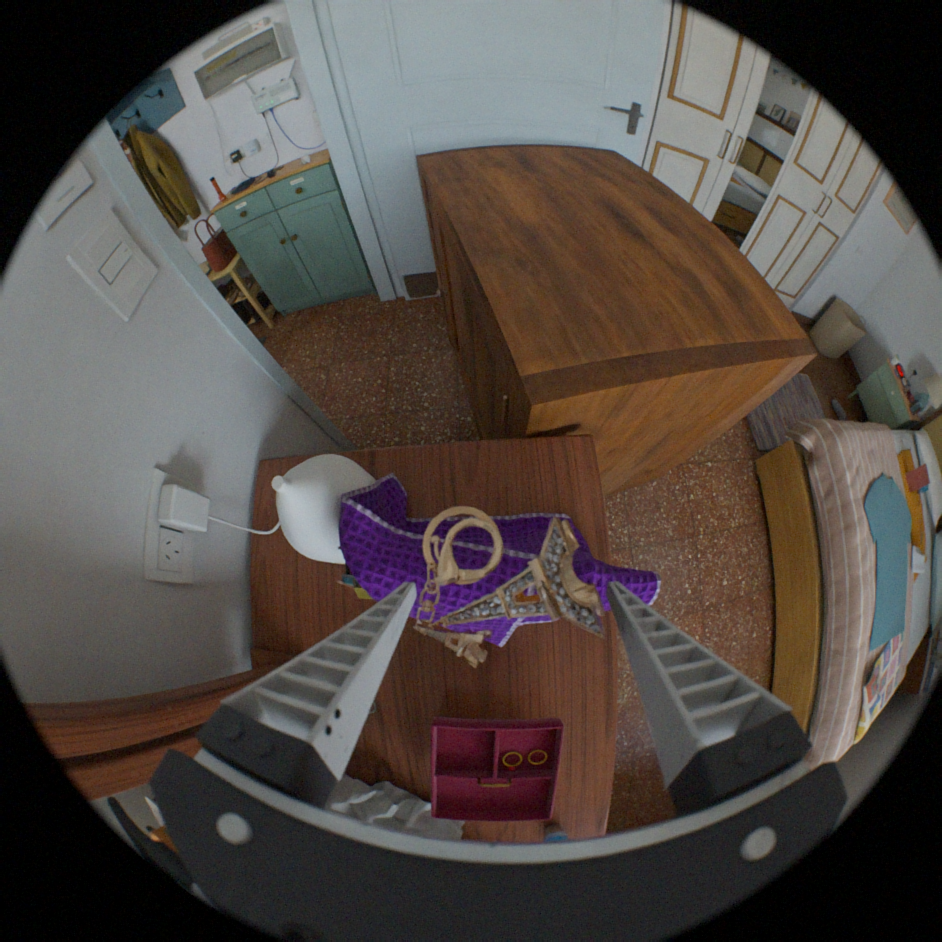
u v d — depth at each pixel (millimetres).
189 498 256
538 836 235
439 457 408
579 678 317
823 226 677
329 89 453
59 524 101
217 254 1011
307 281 1365
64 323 89
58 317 79
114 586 156
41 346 67
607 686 310
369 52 332
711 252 449
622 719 909
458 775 241
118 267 132
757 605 988
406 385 1375
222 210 808
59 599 84
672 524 1136
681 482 1185
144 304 190
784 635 829
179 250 214
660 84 425
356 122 627
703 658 61
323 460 309
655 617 83
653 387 372
